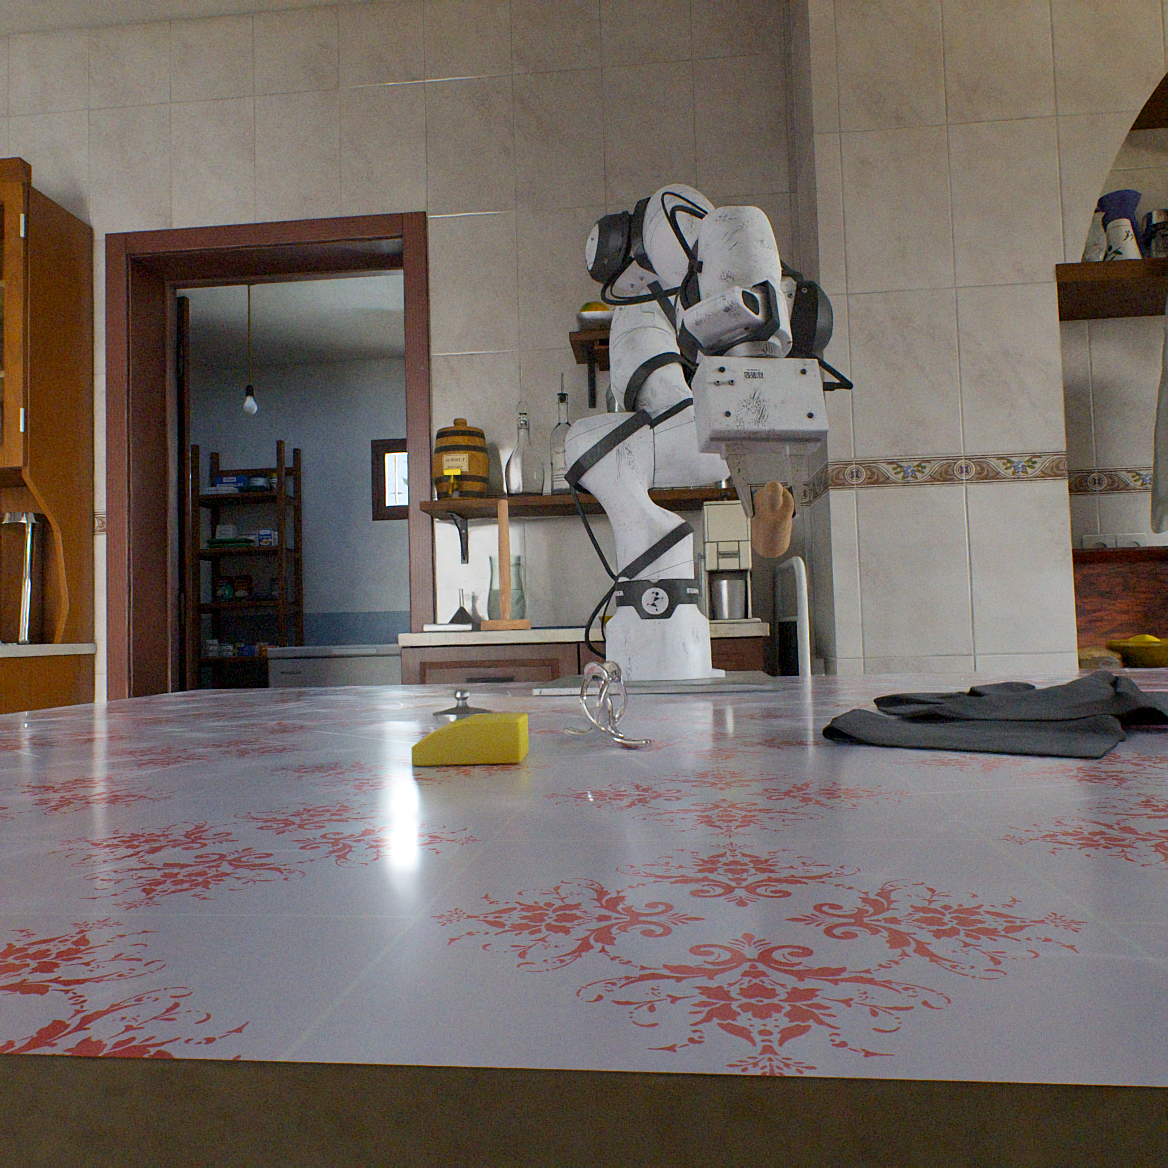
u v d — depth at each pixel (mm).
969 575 2104
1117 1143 159
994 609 2096
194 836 384
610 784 483
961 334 2132
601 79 2536
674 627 1244
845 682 1249
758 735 678
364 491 5480
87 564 2563
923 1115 163
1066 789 432
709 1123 167
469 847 350
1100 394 2378
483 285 2537
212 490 5295
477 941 243
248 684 5463
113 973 227
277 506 5232
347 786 502
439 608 2505
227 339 5079
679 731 720
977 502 2110
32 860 350
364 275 2815
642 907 268
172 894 297
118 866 336
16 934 260
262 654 5243
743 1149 166
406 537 5444
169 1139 179
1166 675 1200
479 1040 184
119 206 2644
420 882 303
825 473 2185
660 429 1260
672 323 1382
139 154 2646
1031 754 545
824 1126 165
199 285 2825
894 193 2161
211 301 4504
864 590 2123
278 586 5209
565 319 2512
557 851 340
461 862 327
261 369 5573
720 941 237
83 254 2592
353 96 2597
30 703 2314
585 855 332
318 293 4440
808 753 577
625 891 285
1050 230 2125
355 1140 175
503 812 416
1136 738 601
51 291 2448
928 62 2169
